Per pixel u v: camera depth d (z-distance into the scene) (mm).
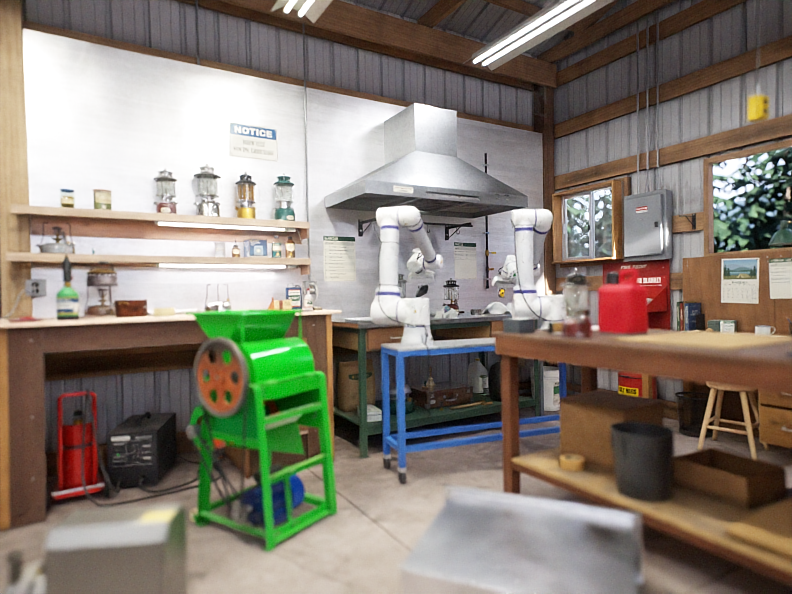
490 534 1885
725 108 3982
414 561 1731
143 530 1604
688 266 4186
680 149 4239
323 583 1986
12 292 3058
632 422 2307
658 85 4348
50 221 3163
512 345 2587
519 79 5091
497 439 3195
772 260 3685
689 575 2012
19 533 2487
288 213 3758
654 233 4303
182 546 1750
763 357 1645
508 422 2679
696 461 2361
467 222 4815
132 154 3399
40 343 2596
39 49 3154
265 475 2262
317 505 2632
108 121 3331
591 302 5046
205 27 3781
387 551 2215
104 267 3316
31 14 3261
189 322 2948
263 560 2165
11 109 3061
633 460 2110
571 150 5220
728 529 1809
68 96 3225
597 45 4943
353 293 4211
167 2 3651
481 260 4900
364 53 4440
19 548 2340
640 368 1992
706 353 1780
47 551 1562
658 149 4352
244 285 3763
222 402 2319
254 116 3804
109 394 3461
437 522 1985
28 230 3096
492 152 4971
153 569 1589
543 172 5307
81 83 3260
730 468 2347
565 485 2370
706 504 2079
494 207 4536
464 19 4804
